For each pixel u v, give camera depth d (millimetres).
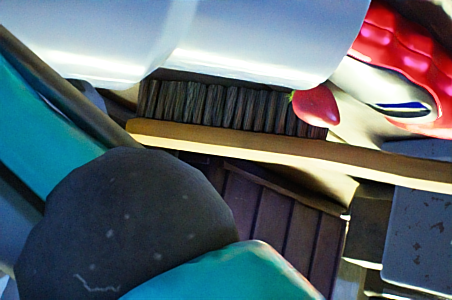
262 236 781
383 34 284
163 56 180
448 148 480
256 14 178
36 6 157
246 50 186
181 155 718
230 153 476
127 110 616
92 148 51
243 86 474
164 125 489
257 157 469
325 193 869
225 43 183
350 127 522
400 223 523
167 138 487
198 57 187
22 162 50
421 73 304
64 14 160
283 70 195
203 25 177
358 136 544
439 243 507
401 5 299
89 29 164
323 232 896
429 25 313
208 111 481
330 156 443
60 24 162
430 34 307
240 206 741
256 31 181
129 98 582
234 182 729
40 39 164
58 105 55
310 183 818
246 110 473
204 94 487
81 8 160
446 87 322
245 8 177
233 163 725
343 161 440
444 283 499
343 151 441
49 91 55
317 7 181
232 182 726
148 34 167
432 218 513
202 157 706
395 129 500
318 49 188
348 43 188
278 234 808
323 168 457
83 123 55
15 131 51
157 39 169
